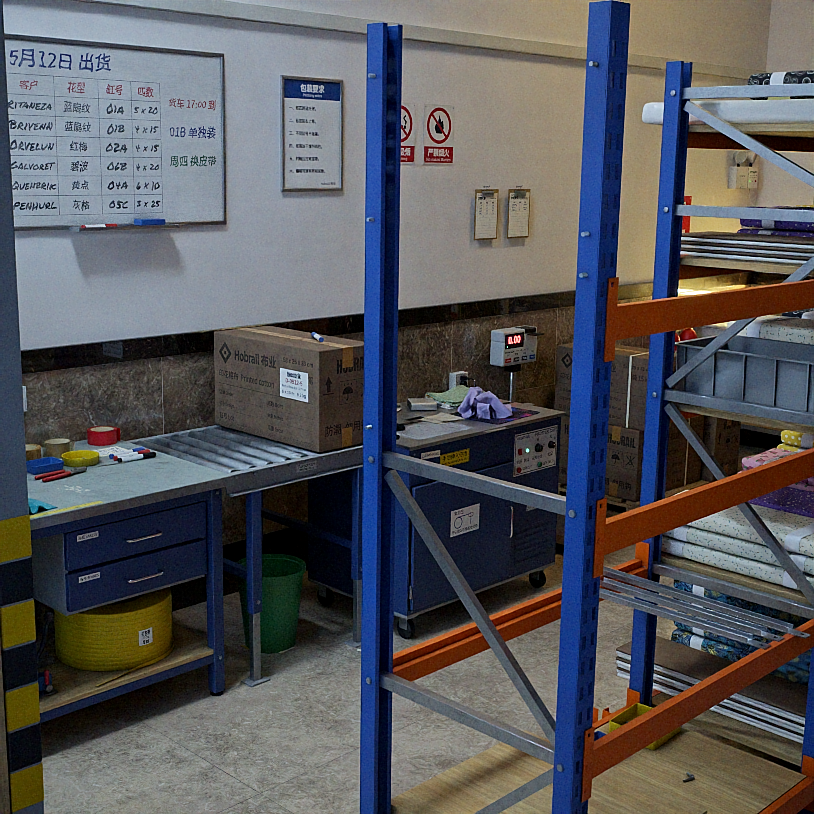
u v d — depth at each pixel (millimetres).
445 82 5258
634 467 5738
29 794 1364
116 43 4069
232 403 4360
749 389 3145
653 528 2285
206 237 4475
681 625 3827
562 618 2183
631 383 5704
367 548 2540
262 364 4203
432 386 5482
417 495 4221
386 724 2656
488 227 5586
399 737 3636
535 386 6038
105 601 3548
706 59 6728
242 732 3651
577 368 2081
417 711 3809
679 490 5980
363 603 2574
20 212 3921
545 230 5929
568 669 2190
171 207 4336
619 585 3120
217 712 3779
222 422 4420
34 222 3962
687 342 3321
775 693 3337
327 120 4798
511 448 4590
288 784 3353
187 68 4292
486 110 5479
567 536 2149
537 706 2281
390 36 2362
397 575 4308
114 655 3669
